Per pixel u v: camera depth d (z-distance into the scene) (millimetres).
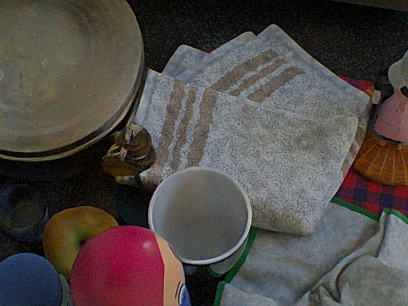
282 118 946
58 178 962
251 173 924
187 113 952
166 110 951
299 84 972
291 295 917
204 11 1034
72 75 917
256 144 939
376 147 954
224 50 991
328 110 953
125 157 835
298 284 916
